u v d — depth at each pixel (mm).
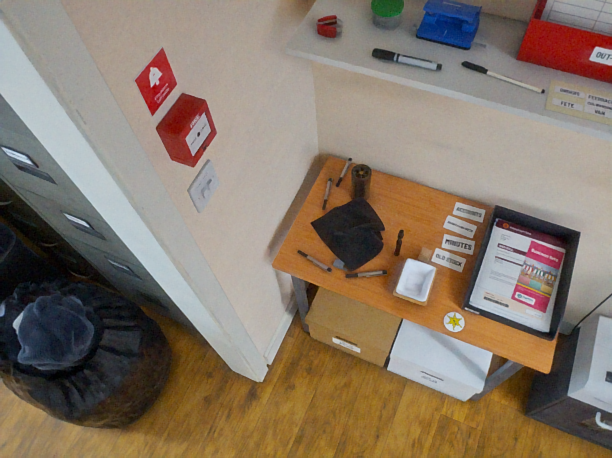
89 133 647
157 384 1898
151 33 709
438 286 1401
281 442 1886
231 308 1372
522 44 910
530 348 1297
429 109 1317
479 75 927
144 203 811
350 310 1859
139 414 1897
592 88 895
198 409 1966
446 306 1370
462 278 1408
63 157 749
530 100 889
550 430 1845
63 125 646
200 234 1076
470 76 927
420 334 1796
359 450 1855
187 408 1971
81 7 577
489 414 1889
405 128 1420
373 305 1396
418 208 1533
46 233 1812
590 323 1527
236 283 1388
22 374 1503
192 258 1044
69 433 1947
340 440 1877
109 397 1604
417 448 1846
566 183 1329
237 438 1903
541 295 1354
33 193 1368
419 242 1474
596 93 888
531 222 1446
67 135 669
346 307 1866
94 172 746
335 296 1891
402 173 1605
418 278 1393
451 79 926
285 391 1981
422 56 962
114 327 1650
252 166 1216
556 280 1374
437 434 1866
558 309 1331
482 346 1311
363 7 1047
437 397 1933
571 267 1350
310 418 1924
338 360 2031
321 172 1624
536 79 914
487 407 1902
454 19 979
